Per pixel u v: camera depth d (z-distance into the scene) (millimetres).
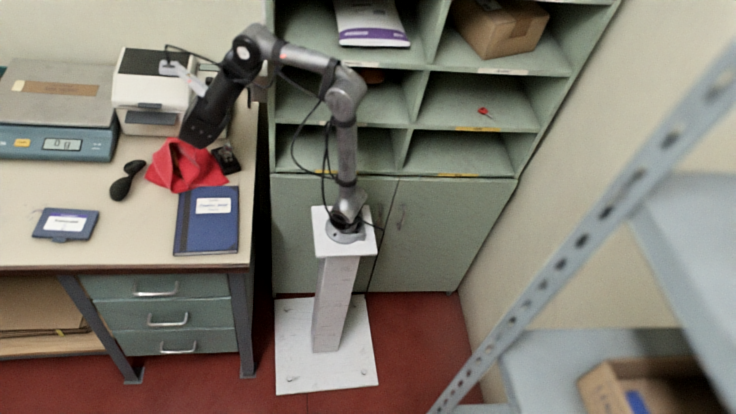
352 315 2054
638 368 678
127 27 1463
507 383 713
